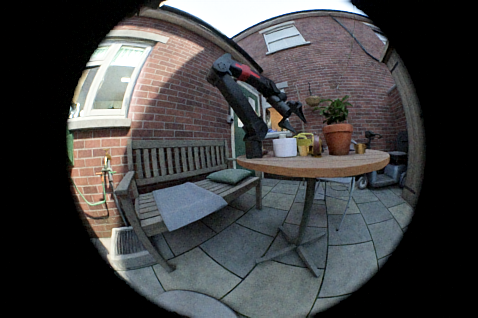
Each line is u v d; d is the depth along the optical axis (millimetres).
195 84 1042
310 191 421
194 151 1013
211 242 589
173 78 793
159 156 705
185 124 983
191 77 980
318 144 245
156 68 593
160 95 713
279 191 1583
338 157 210
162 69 655
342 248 269
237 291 171
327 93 1474
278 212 1008
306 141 523
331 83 1374
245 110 331
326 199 1026
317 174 144
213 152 1220
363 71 768
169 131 836
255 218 945
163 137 786
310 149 352
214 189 779
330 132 251
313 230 597
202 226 785
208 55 1133
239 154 1734
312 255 348
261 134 351
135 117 533
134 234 308
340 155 238
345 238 338
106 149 279
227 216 994
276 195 1453
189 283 163
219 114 1390
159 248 354
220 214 1028
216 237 657
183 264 303
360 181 895
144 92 563
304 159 246
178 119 912
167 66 692
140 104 555
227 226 824
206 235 666
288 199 1274
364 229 277
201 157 1075
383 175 616
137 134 566
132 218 189
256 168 244
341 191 1078
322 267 211
